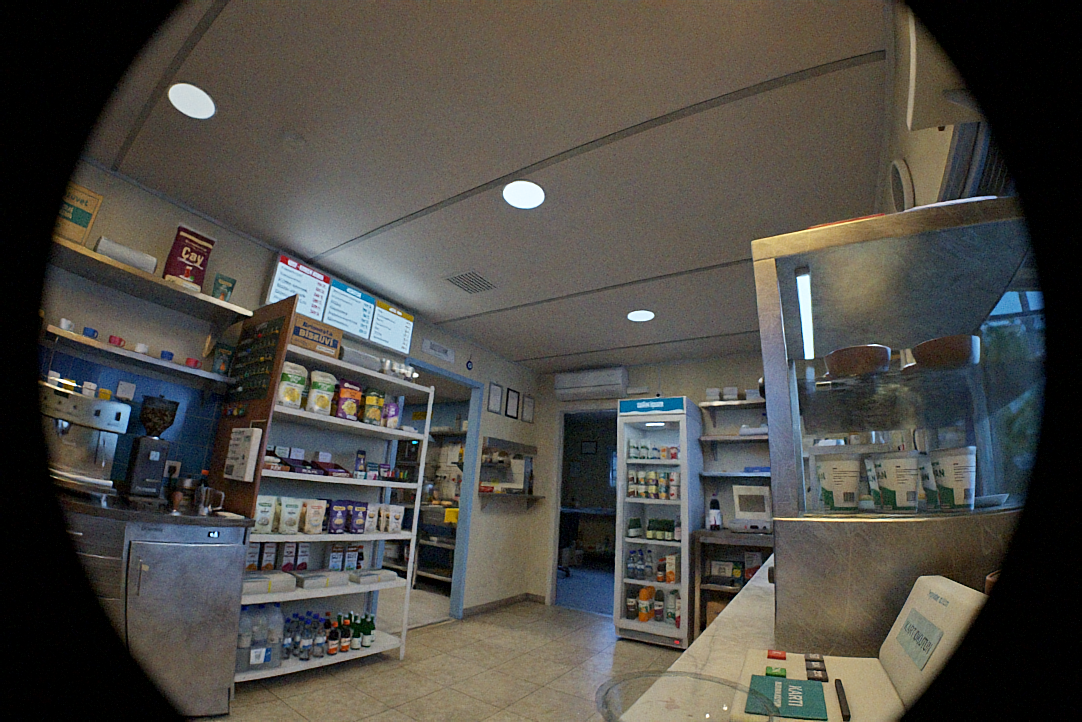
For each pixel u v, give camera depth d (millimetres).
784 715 302
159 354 2062
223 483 2054
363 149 1804
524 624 3661
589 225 2257
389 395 3331
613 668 2758
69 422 1410
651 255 2498
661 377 4410
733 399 3795
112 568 1323
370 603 2928
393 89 1502
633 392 4463
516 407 4719
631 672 2695
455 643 3055
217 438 2227
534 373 5098
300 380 2363
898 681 318
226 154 1824
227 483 2029
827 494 633
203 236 2143
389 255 2682
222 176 1973
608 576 6170
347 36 1293
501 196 2066
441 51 1350
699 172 1824
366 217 2298
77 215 1525
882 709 284
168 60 1303
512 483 5008
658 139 1668
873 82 1286
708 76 1373
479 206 2159
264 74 1421
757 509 3334
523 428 4806
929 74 423
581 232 2323
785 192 1886
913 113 486
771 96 1415
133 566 1394
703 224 2178
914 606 383
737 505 3421
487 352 4404
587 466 8138
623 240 2370
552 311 3364
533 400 5018
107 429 1520
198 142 1740
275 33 1265
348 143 1770
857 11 1061
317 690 2063
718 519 3332
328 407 2483
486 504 4052
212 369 2188
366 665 2484
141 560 1400
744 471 3561
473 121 1640
